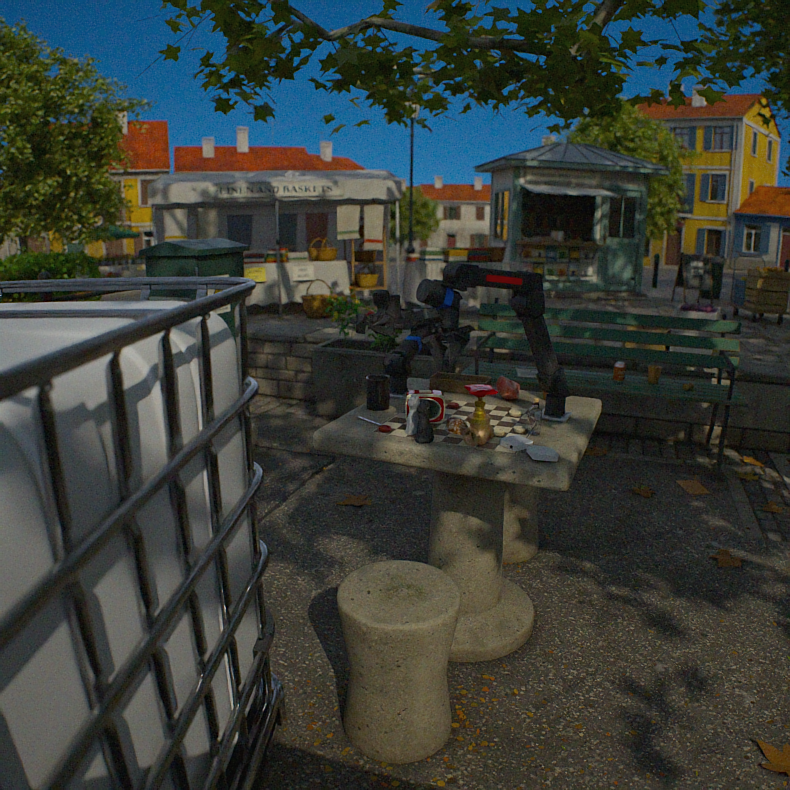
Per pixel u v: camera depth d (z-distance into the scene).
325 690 1.784
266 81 4.840
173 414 0.951
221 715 1.228
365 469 3.456
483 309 4.020
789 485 3.219
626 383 3.525
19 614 0.548
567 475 1.510
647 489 3.199
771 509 2.930
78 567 0.654
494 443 1.688
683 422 3.892
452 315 1.604
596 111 5.069
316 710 1.702
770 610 2.122
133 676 0.778
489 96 4.275
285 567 2.456
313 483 3.261
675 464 3.540
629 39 3.151
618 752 1.534
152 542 0.925
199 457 1.120
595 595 2.272
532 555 2.551
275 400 4.761
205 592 1.152
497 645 1.926
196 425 1.102
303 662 1.905
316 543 2.650
